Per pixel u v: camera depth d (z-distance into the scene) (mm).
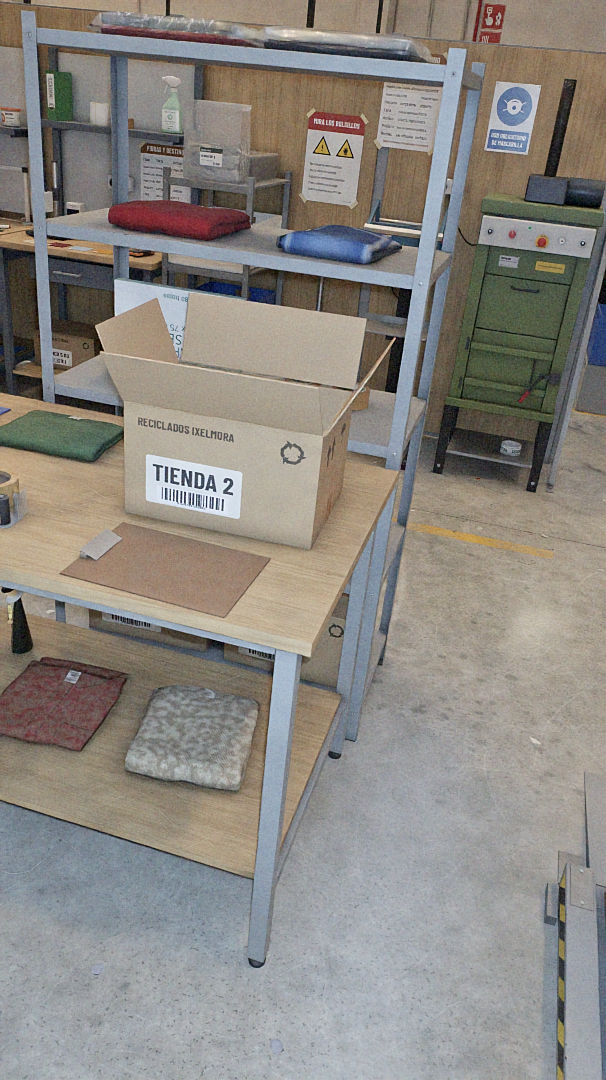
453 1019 1763
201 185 3945
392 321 4389
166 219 2047
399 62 1697
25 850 2045
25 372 4647
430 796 2328
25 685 2172
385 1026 1736
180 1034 1684
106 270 4222
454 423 4644
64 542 1588
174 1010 1726
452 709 2677
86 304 5075
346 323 1771
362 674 2381
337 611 2443
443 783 2378
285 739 1513
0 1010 1694
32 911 1899
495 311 4008
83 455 1919
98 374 2362
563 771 2468
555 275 3864
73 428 2037
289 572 1565
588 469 4664
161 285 2284
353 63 1722
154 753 1960
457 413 4615
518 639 3072
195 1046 1665
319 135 4283
